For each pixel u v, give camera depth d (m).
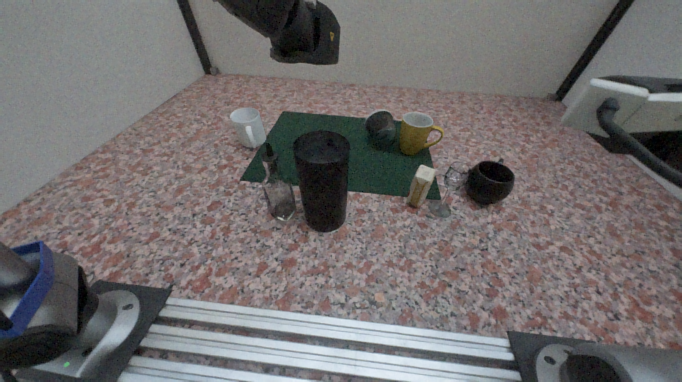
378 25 0.935
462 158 0.727
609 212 0.591
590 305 0.428
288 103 0.942
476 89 1.072
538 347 0.347
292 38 0.296
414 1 0.871
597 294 0.443
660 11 0.715
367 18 0.923
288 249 0.486
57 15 0.580
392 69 1.047
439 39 0.948
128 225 0.513
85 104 0.656
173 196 0.576
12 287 0.230
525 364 0.332
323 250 0.487
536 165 0.716
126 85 0.762
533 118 0.928
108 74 0.706
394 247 0.498
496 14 0.874
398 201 0.591
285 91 1.020
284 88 1.042
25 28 0.529
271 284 0.434
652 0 0.738
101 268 0.444
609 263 0.490
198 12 0.967
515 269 0.473
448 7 0.873
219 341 0.344
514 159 0.733
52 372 0.307
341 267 0.463
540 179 0.670
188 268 0.450
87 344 0.308
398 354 0.365
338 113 0.899
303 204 0.477
